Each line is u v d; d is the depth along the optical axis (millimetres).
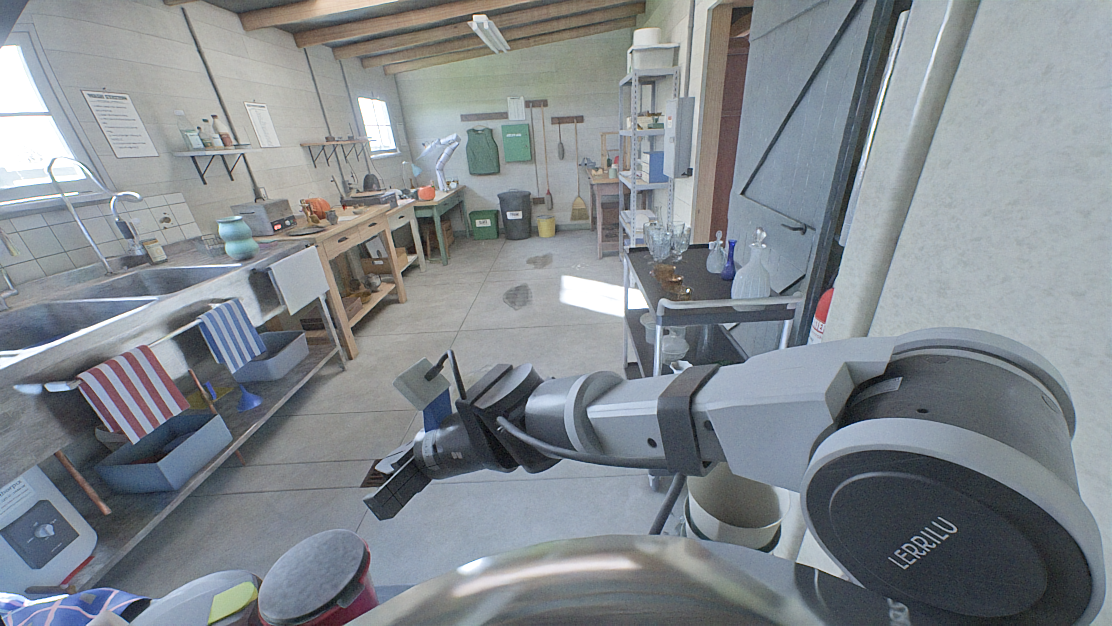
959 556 109
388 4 2800
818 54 1214
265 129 2958
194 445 1690
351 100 4145
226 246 2038
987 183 252
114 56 2018
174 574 1516
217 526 1691
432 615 103
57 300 1660
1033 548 97
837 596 104
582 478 1823
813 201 1290
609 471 1852
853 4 1054
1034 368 143
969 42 260
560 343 2977
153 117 2182
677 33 3146
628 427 219
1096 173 202
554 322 3302
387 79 5069
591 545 121
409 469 372
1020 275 236
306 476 1914
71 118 1831
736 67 2849
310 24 3195
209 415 1815
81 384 1248
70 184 1818
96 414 1330
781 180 1512
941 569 113
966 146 264
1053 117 218
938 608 119
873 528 122
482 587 109
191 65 2421
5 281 1584
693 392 189
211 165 2501
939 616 120
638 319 2136
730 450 171
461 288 4142
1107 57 194
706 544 120
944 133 278
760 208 1668
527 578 111
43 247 1704
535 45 4890
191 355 1649
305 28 3262
